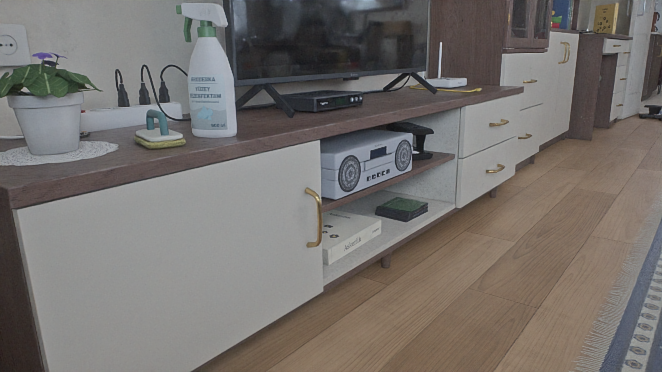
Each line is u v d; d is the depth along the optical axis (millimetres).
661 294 1310
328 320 1221
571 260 1542
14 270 656
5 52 974
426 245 1683
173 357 833
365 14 1495
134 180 718
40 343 662
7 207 617
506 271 1474
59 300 663
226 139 895
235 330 942
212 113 902
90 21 1116
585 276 1432
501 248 1646
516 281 1409
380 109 1324
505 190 2327
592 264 1511
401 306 1282
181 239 809
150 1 1225
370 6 1509
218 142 866
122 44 1185
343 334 1159
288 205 1009
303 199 1045
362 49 1511
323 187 1196
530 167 2774
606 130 3999
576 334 1140
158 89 1281
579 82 3525
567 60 3124
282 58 1243
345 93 1347
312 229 1086
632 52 4427
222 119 905
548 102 3032
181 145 834
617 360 1035
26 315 667
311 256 1098
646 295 1307
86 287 691
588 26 5135
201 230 839
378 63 1593
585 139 3583
